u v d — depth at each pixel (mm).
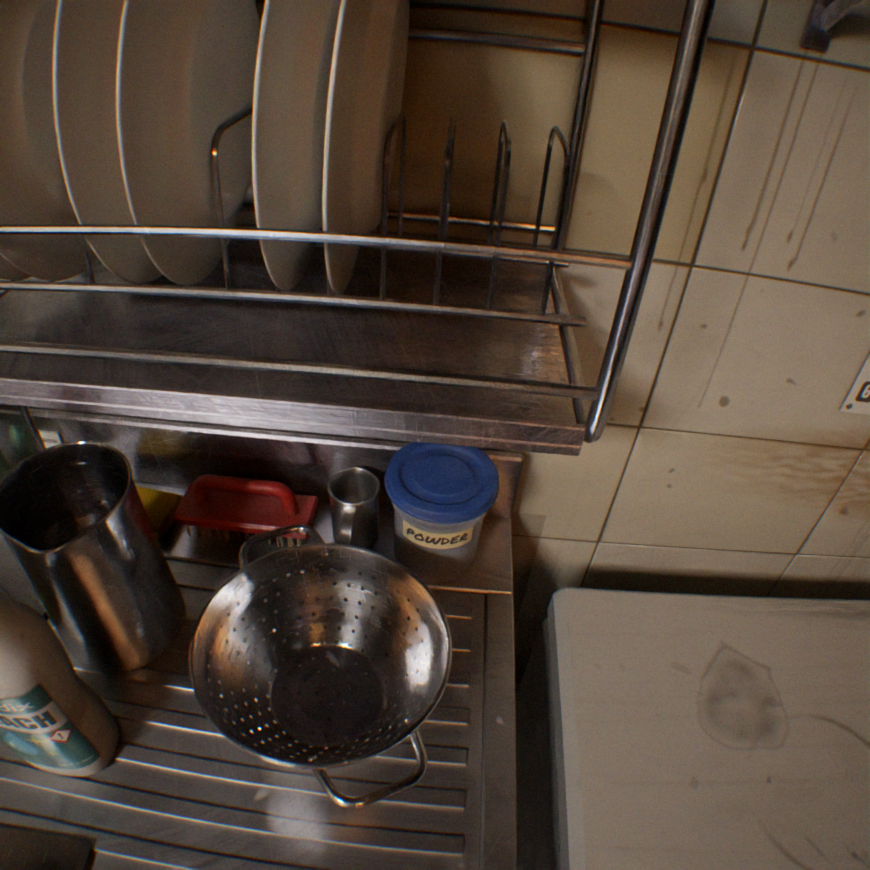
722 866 476
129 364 406
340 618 606
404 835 471
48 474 528
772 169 498
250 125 420
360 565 592
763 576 861
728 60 445
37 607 775
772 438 694
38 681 386
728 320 601
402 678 562
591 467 742
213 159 354
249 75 394
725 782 538
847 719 588
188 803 474
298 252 399
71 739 437
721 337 615
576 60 459
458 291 515
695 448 712
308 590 598
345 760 426
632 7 428
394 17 298
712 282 576
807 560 833
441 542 631
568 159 350
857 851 483
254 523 676
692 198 525
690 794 530
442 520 596
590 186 527
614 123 489
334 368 346
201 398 362
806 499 754
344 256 374
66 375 393
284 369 347
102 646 527
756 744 569
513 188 534
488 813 488
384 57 297
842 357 615
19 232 299
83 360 408
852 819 505
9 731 420
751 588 880
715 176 509
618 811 518
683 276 575
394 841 466
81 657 545
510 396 403
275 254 351
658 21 432
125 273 379
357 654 602
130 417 741
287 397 387
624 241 558
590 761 556
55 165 352
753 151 491
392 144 411
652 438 707
